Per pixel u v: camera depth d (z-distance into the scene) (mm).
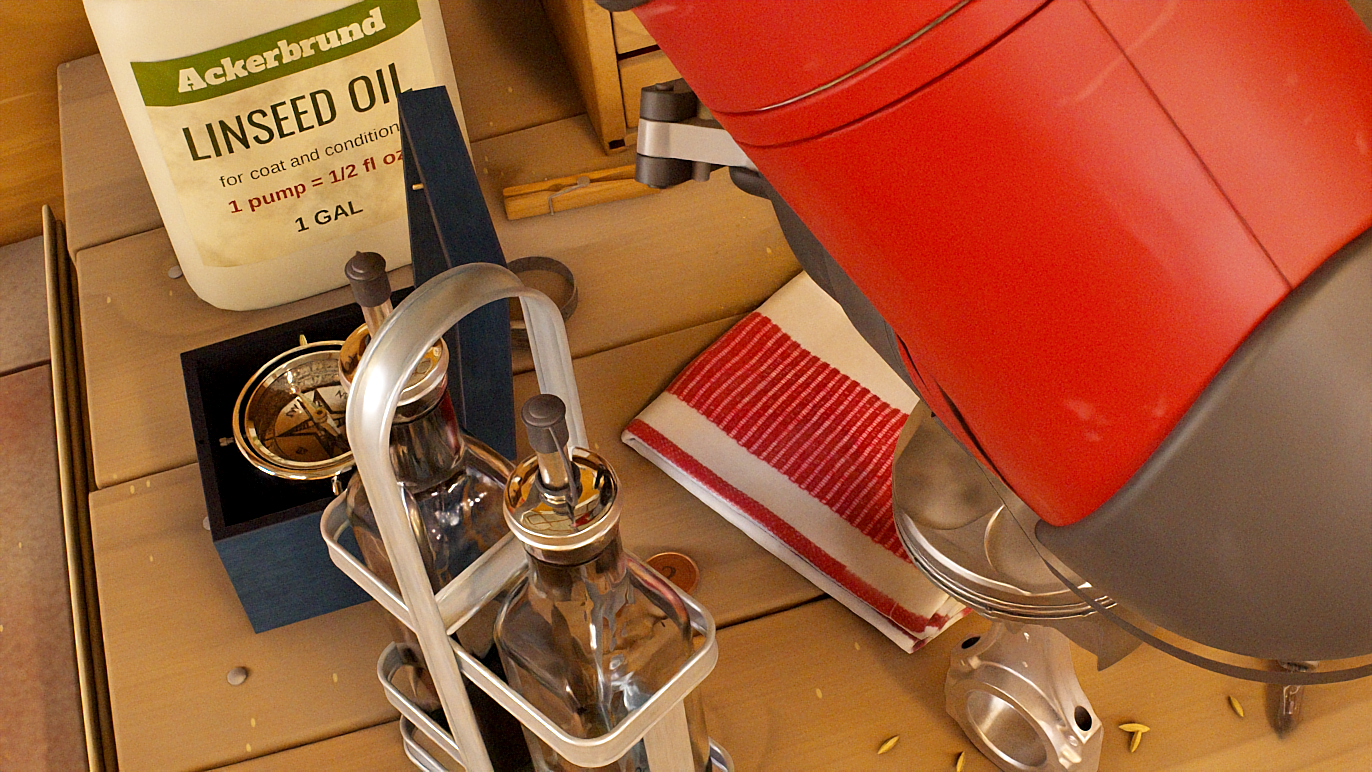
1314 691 698
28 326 1045
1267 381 255
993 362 271
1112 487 275
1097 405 266
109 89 990
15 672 891
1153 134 245
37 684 886
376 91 801
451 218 667
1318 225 254
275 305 867
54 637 904
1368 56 266
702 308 851
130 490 808
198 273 854
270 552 721
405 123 703
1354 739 683
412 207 749
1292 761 679
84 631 812
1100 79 241
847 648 730
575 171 916
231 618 760
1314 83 254
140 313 878
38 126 1042
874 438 779
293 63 774
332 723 725
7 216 1081
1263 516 263
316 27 766
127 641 756
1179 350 258
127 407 840
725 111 266
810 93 252
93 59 1009
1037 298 258
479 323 668
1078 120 243
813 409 794
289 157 807
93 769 763
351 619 756
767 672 725
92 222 922
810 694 718
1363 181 257
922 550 554
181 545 787
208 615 762
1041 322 261
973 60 240
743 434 785
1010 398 275
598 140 929
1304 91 253
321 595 749
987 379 275
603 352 839
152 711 733
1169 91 244
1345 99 257
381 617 756
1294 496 261
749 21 247
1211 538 268
